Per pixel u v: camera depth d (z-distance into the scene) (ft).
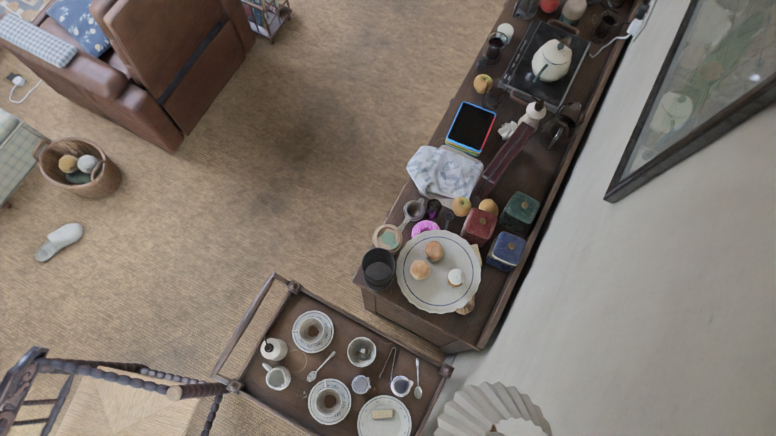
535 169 5.835
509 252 5.091
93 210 8.664
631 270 2.557
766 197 1.721
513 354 4.079
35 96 9.361
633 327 2.214
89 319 8.081
